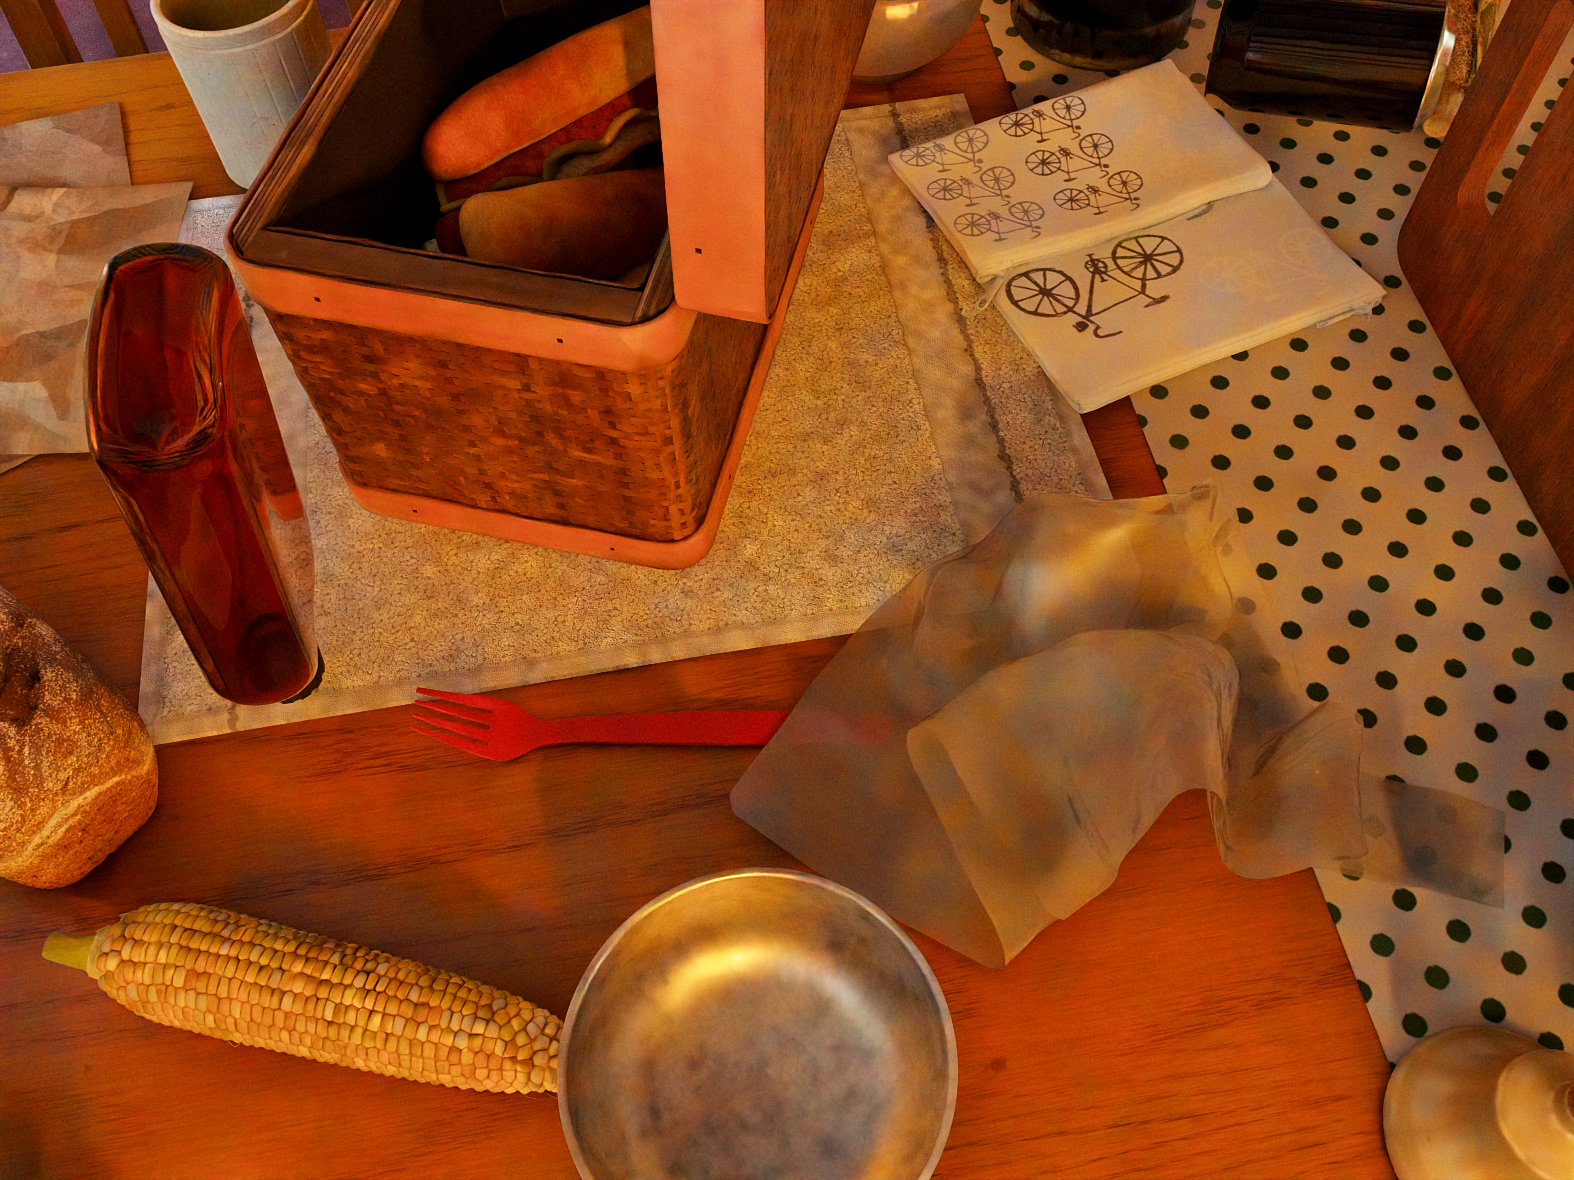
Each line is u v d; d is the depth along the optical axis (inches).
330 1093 20.34
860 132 30.44
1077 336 26.78
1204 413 26.33
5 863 20.04
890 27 28.67
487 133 23.92
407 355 21.07
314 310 20.46
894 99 31.21
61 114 31.62
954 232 27.74
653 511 23.25
